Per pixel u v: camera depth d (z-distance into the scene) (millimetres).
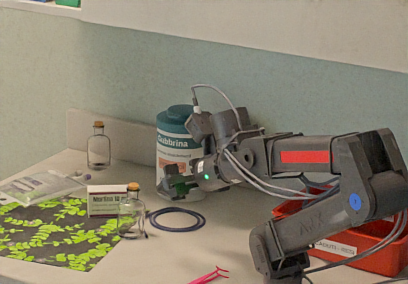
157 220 2118
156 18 1899
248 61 2218
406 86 2072
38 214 2125
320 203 1618
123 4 1923
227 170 1796
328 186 2116
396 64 1713
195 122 1845
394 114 2100
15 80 2522
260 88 2223
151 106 2362
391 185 1528
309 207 1644
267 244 1733
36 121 2526
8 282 1890
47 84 2480
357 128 2145
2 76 2537
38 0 2049
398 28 1695
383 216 1541
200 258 1967
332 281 1895
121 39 2350
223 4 1829
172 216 2137
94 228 2071
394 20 1694
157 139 2197
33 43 2467
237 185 2288
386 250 1895
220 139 1793
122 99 2393
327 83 2149
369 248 1912
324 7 1744
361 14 1717
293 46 1789
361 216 1521
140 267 1927
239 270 1926
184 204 2194
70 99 2461
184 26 1876
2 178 2626
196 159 1864
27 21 2457
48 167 2364
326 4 1741
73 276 1888
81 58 2415
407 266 1956
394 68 1716
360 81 2114
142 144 2374
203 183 1845
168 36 2292
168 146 2170
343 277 1910
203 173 1836
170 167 1855
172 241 2031
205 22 1855
